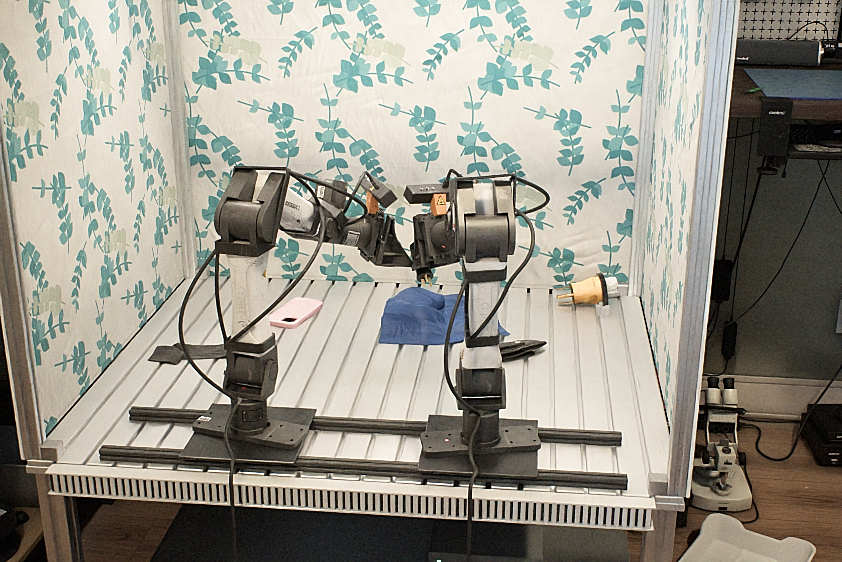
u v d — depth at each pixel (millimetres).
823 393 3482
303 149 2589
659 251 2257
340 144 2575
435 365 2239
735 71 2988
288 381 2169
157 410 2014
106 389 2135
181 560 2512
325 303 2557
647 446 1926
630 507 1750
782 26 3219
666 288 2119
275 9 2480
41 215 1909
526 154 2536
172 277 2623
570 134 2508
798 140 2714
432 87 2504
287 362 2252
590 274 2622
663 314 2150
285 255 2690
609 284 2519
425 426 1953
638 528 1763
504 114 2508
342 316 2483
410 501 1794
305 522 2658
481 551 2338
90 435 1962
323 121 2560
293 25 2489
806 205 3417
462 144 2544
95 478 1844
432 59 2482
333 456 1893
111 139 2211
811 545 2841
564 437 1934
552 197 2565
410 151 2563
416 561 2508
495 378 1825
